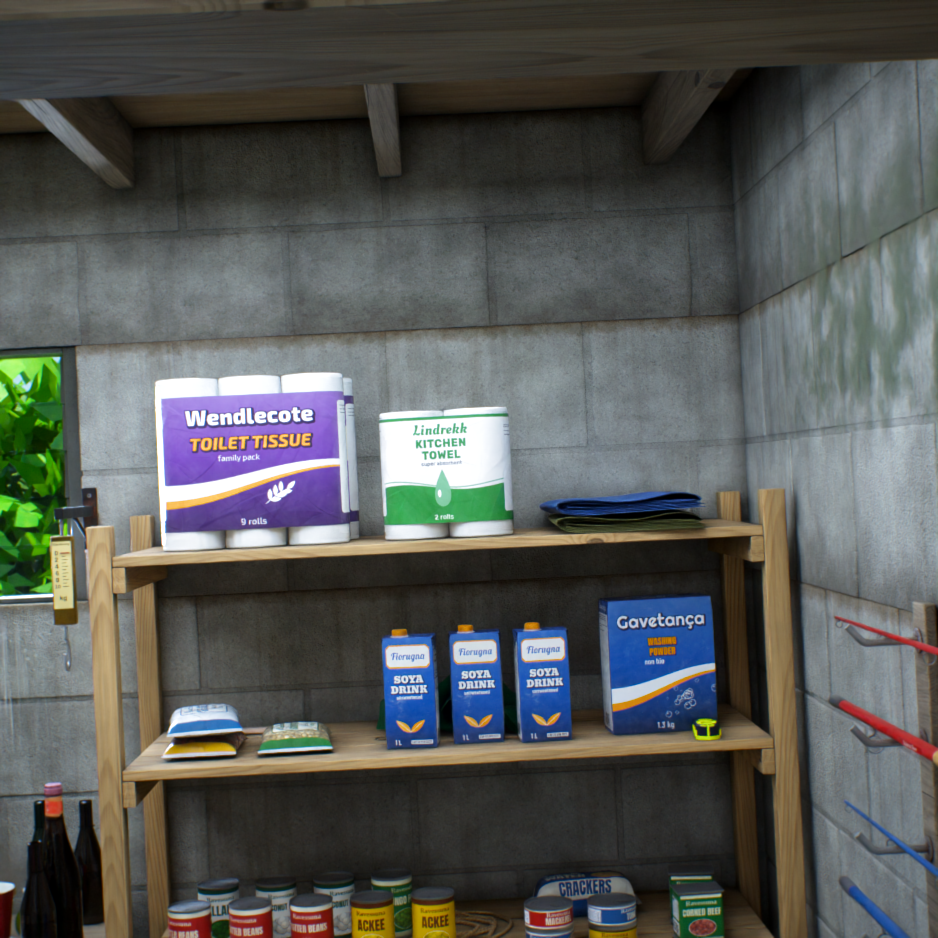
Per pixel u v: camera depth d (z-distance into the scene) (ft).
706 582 10.410
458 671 9.254
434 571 10.381
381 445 9.352
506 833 10.369
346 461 9.377
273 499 9.204
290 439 9.217
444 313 10.398
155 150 10.376
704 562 10.413
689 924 9.128
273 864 10.345
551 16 3.327
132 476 10.351
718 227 10.440
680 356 10.426
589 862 10.389
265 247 10.385
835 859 8.524
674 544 10.412
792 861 8.947
